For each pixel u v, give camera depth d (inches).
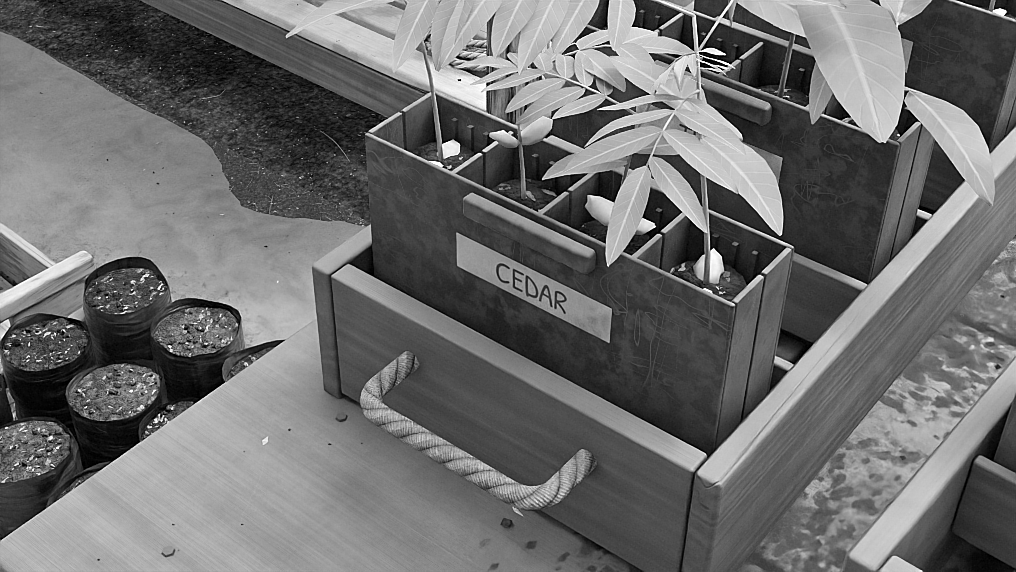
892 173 22.16
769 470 21.04
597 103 19.05
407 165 21.57
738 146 16.84
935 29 26.02
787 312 24.36
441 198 21.45
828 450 23.47
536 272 20.90
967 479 20.35
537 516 22.81
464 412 22.47
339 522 22.66
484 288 21.92
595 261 19.84
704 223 16.35
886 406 24.94
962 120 21.30
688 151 16.80
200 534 22.42
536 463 21.93
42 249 67.54
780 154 23.34
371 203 22.66
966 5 25.41
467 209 20.75
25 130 75.62
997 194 25.90
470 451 22.95
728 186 16.44
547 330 21.46
